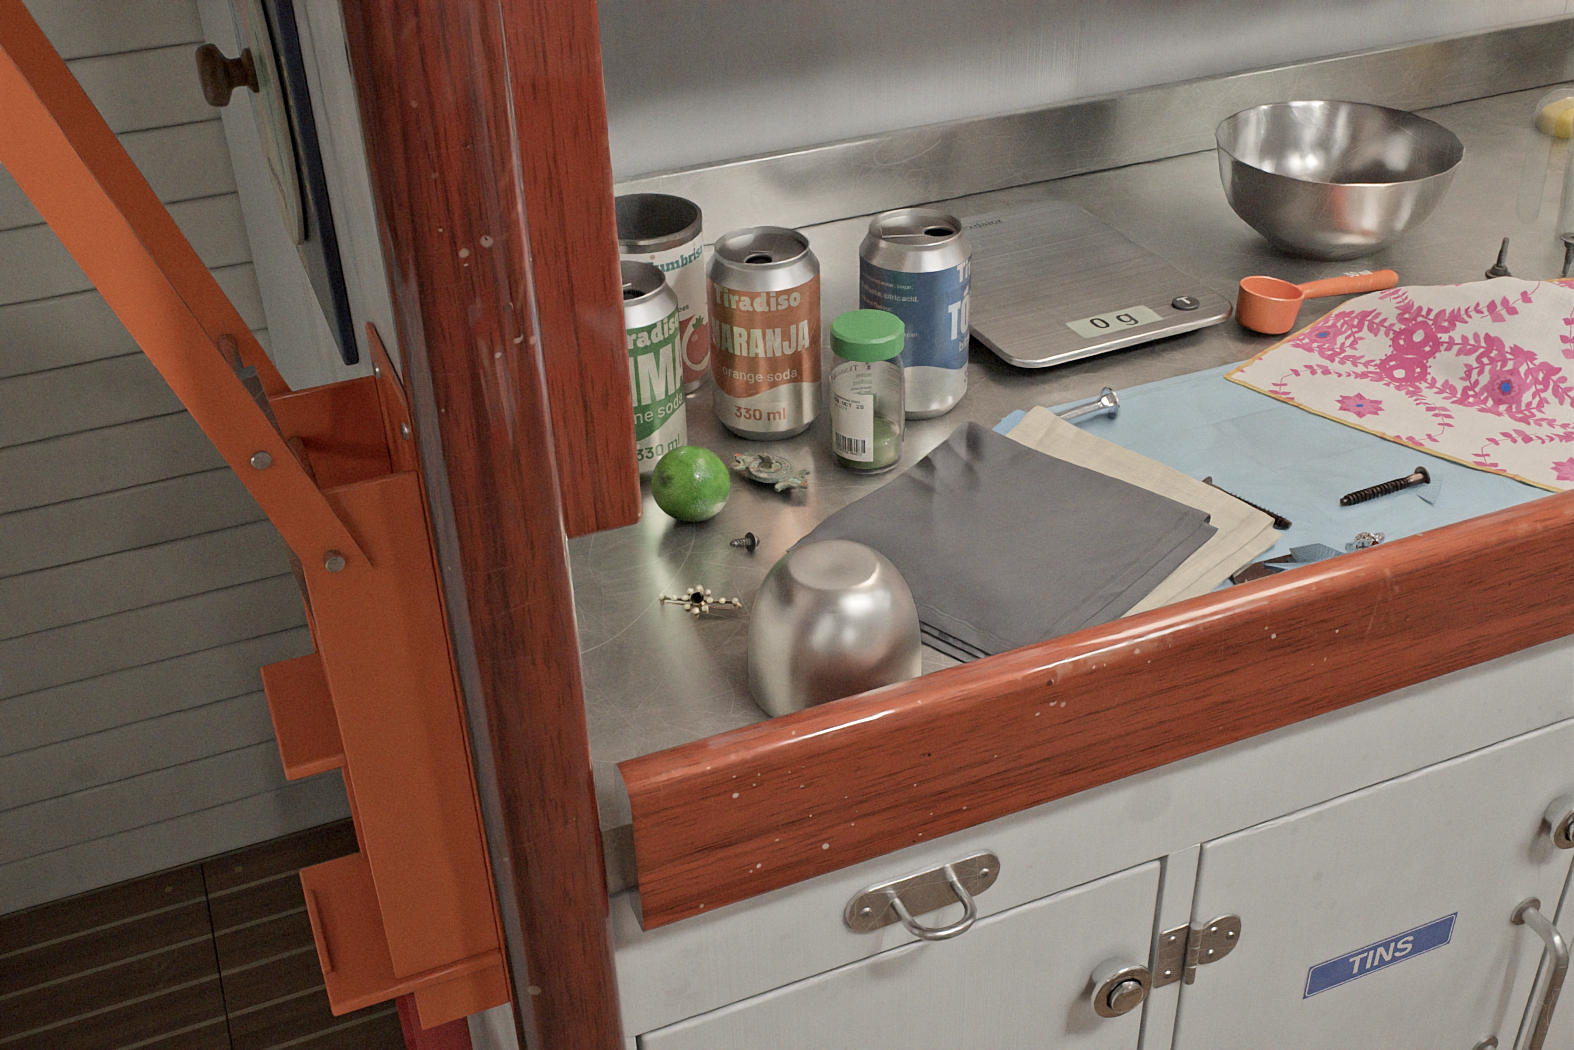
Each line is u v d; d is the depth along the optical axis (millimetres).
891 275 954
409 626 729
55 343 1649
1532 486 929
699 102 1191
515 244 543
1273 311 1073
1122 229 1242
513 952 710
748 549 896
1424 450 960
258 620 1893
